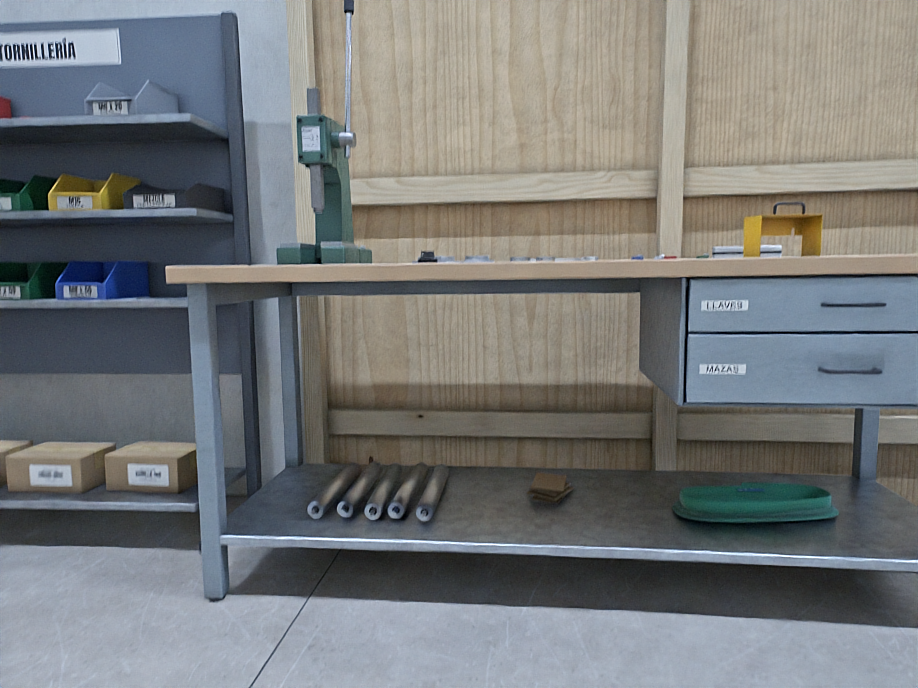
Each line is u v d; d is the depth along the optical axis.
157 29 2.245
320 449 2.413
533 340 2.398
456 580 1.835
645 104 2.265
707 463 2.379
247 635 1.581
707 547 1.610
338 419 2.466
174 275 1.606
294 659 1.480
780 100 2.218
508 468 2.253
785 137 2.229
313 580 1.849
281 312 2.251
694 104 2.248
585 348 2.381
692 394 1.507
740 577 1.838
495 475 2.179
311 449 2.417
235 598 1.758
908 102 2.178
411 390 2.470
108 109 2.039
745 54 2.214
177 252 2.326
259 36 2.353
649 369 1.882
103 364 2.404
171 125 2.052
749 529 1.717
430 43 2.322
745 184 2.215
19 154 2.349
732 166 2.257
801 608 1.675
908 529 1.715
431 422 2.428
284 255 1.771
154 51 2.254
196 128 2.096
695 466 2.385
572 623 1.609
